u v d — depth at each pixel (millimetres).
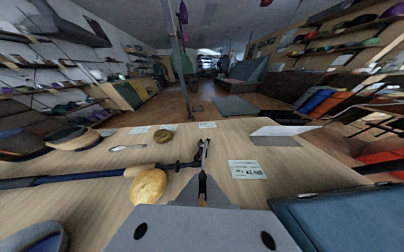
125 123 1530
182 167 205
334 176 186
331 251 80
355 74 1083
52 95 1184
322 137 1012
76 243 129
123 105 1810
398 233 86
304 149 248
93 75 1382
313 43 1710
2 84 882
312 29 1699
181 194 83
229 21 2504
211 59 7686
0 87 871
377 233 86
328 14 1350
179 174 206
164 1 619
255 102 2086
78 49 1519
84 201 171
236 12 2109
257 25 2856
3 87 822
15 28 843
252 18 2417
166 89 4129
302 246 102
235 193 170
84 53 1598
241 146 269
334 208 102
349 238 85
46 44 1182
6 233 141
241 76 3159
